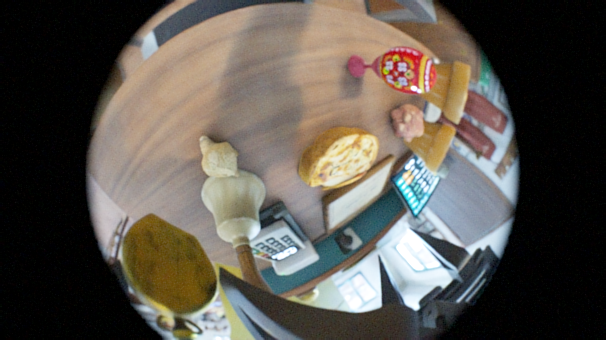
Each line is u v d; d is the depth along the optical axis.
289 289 0.307
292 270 0.270
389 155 0.284
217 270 0.672
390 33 0.092
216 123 0.092
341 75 0.116
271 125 0.118
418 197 0.313
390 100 0.176
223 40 0.053
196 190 0.113
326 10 0.060
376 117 0.183
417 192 0.319
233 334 0.286
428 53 0.142
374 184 0.307
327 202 0.228
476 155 0.245
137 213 0.071
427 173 0.340
